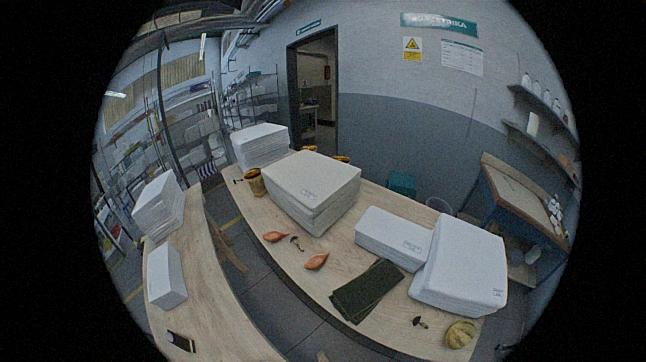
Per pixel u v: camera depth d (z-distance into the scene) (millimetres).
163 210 323
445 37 572
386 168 1720
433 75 881
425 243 349
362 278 324
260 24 1410
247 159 658
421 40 740
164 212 327
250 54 2469
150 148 847
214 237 720
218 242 742
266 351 143
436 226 395
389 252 374
